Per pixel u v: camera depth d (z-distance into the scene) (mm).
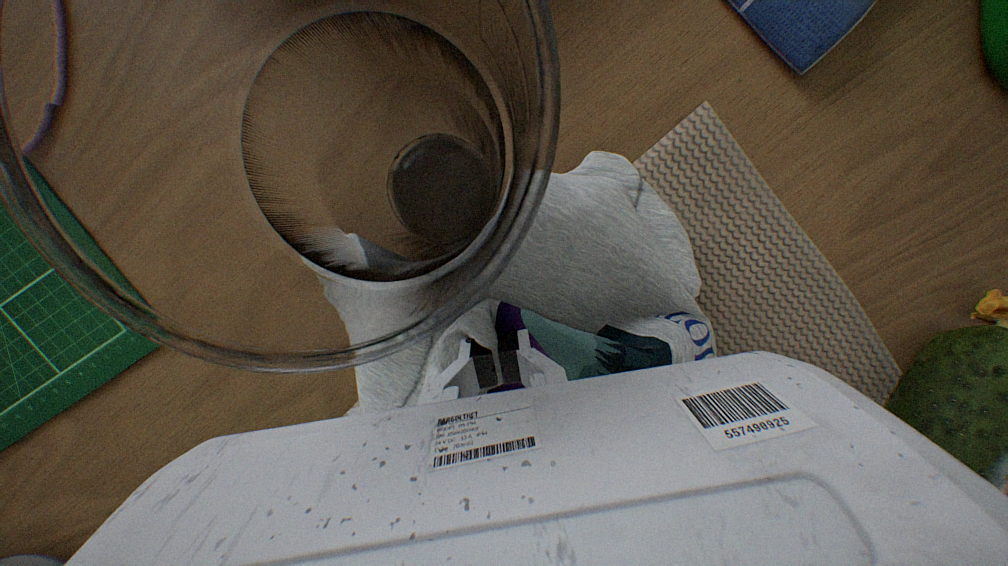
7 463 196
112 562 68
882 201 190
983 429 162
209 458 90
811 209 189
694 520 63
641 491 67
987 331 175
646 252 143
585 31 173
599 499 67
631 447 77
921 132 185
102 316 183
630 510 67
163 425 195
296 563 66
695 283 166
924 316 200
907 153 187
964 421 166
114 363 187
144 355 187
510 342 138
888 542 54
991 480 159
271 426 197
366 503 73
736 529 61
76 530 203
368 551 66
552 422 86
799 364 92
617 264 145
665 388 92
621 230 139
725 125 182
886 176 188
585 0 171
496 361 136
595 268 147
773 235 188
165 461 198
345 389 196
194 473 86
